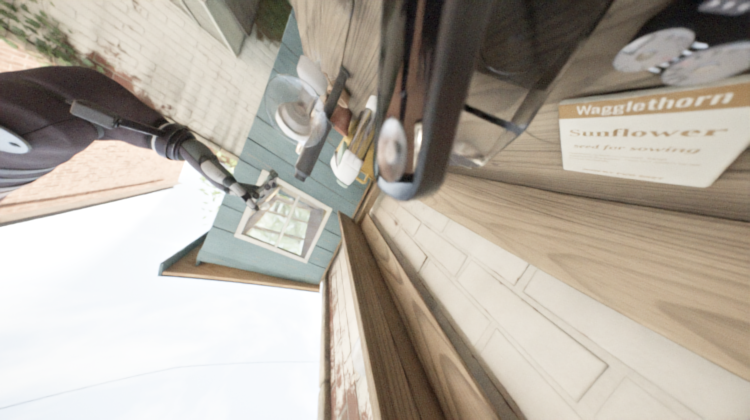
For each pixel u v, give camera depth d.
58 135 0.268
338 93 0.412
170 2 1.881
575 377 0.266
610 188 0.242
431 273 0.531
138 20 1.908
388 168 0.089
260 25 2.130
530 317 0.319
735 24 0.099
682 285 0.204
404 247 0.689
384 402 0.276
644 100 0.144
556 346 0.287
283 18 2.168
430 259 0.557
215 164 0.356
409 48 0.064
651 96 0.141
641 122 0.156
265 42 2.180
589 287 0.243
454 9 0.051
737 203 0.189
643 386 0.234
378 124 0.091
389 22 0.073
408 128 0.070
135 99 0.327
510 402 0.307
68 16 1.826
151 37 1.952
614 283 0.231
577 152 0.210
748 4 0.095
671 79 0.119
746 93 0.124
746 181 0.171
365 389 0.590
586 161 0.214
